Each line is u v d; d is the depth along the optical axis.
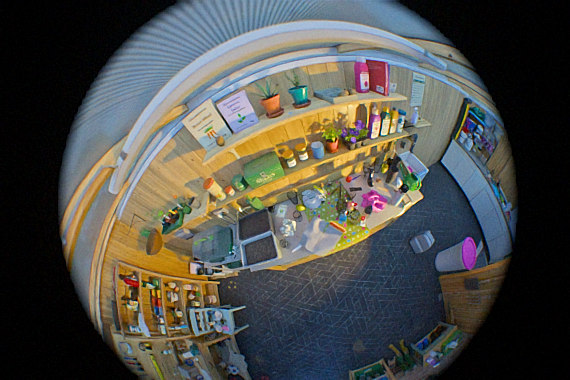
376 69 0.357
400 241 1.464
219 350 1.029
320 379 0.637
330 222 1.040
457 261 0.528
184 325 0.844
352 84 0.544
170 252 1.541
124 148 0.109
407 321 0.784
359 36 0.072
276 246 0.950
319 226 1.069
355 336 0.998
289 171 0.892
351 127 0.842
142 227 1.031
